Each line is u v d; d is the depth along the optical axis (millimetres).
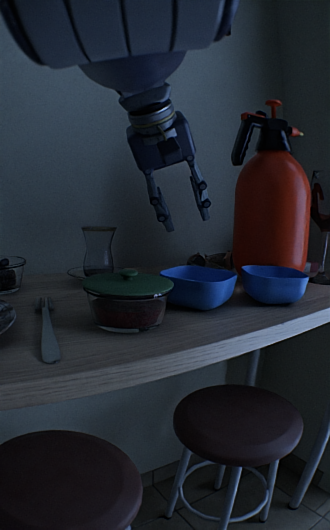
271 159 554
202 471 984
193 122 763
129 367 284
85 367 269
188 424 629
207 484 917
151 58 138
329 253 856
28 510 351
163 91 382
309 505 769
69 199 637
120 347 316
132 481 459
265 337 385
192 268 520
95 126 634
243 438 576
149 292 339
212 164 817
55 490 406
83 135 625
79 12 75
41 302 428
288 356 995
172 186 764
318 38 758
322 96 802
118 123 660
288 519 724
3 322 306
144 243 751
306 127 871
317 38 761
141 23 84
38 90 551
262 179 550
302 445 928
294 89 881
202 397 733
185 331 367
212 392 756
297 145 910
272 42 868
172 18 85
